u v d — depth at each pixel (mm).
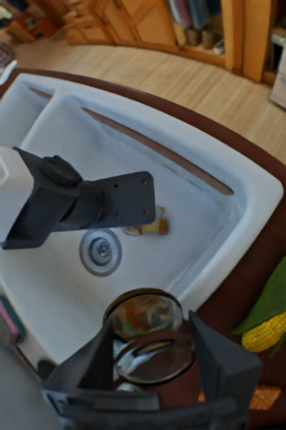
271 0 327
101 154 506
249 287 195
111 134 444
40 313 342
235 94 1082
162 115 242
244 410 63
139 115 254
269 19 457
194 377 199
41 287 410
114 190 253
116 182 254
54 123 363
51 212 147
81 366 81
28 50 2486
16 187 105
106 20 1131
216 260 204
